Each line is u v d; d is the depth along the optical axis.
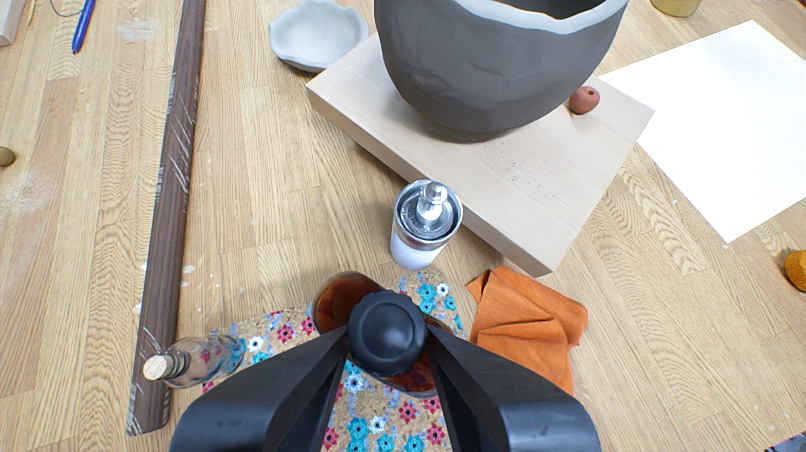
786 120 0.446
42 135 0.380
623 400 0.295
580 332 0.285
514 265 0.342
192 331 0.301
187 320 0.305
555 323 0.295
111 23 0.462
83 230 0.336
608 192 0.385
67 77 0.418
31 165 0.364
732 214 0.380
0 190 0.350
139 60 0.435
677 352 0.314
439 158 0.281
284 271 0.328
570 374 0.295
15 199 0.346
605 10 0.172
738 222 0.376
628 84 0.460
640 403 0.294
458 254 0.344
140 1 0.483
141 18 0.468
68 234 0.333
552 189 0.273
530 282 0.328
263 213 0.353
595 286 0.337
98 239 0.333
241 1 0.493
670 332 0.322
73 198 0.350
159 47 0.447
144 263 0.325
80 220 0.340
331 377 0.109
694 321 0.327
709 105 0.451
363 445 0.269
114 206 0.348
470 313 0.320
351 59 0.324
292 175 0.374
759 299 0.340
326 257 0.336
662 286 0.341
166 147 0.346
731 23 0.530
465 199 0.265
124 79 0.421
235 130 0.396
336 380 0.112
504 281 0.324
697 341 0.319
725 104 0.453
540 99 0.207
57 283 0.313
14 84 0.409
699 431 0.287
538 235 0.255
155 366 0.197
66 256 0.324
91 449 0.262
